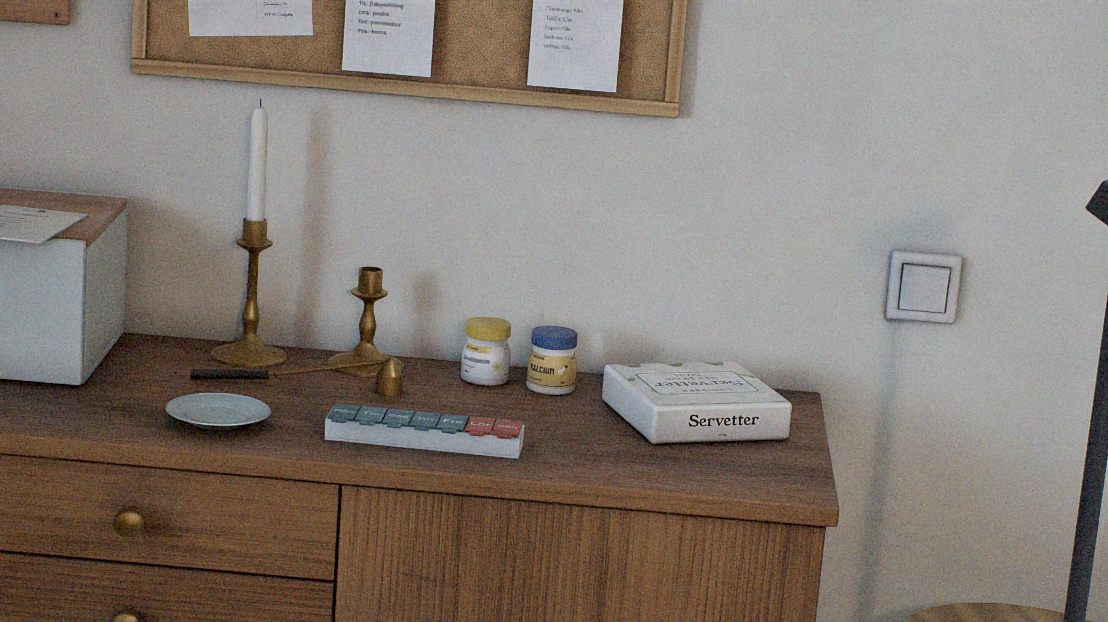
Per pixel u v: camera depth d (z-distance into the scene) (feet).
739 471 8.984
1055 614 9.943
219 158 9.978
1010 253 9.894
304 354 10.012
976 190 9.838
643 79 9.769
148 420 9.049
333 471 8.755
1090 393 10.019
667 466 8.979
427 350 10.130
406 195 9.973
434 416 9.051
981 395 10.046
